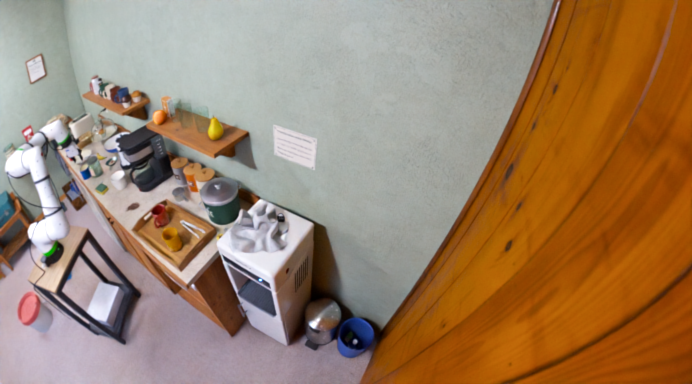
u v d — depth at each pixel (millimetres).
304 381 1510
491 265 474
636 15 133
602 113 227
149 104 1351
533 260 320
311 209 1251
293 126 996
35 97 1361
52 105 1628
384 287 1394
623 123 181
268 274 967
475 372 325
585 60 280
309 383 1504
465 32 562
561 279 235
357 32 683
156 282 1805
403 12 596
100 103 1254
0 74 786
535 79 529
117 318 1363
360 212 1125
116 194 1289
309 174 1117
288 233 1122
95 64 1415
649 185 131
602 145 220
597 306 158
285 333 1448
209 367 1444
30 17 836
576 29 312
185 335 1564
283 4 700
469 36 564
